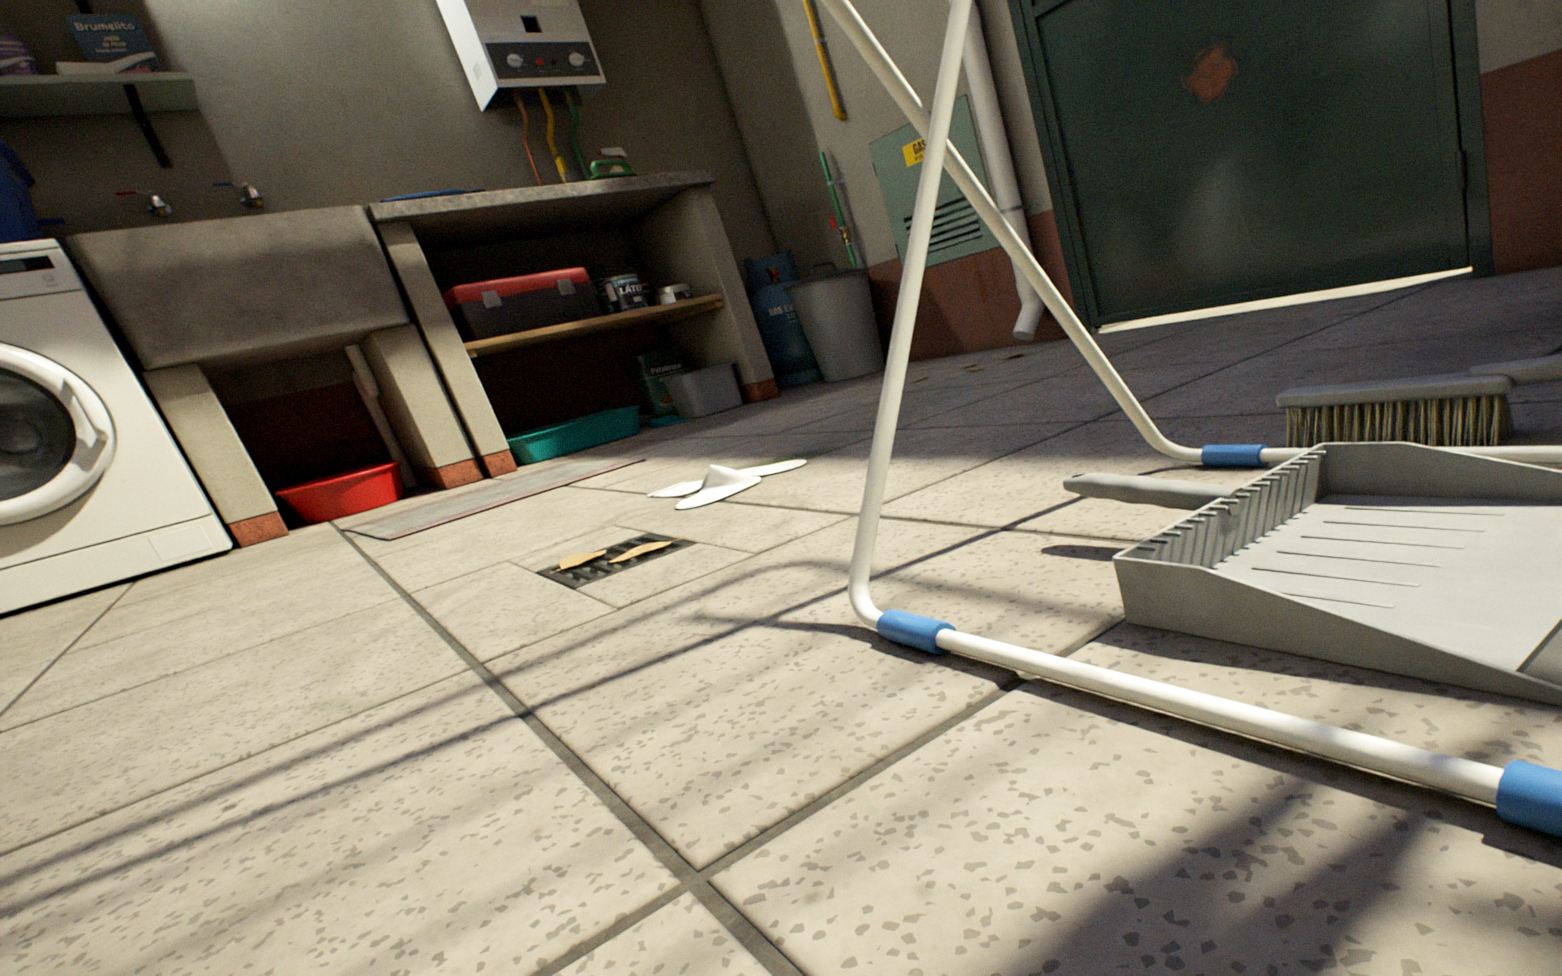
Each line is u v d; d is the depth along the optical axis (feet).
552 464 7.393
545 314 7.742
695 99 10.061
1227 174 6.115
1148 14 6.076
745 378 9.001
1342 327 4.455
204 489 6.585
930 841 1.034
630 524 3.629
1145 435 2.447
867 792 1.173
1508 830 0.840
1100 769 1.099
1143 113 6.409
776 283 9.942
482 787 1.468
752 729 1.444
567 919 1.048
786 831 1.129
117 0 7.050
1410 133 5.165
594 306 8.025
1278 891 0.832
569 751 1.546
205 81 7.419
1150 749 1.118
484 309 7.404
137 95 6.837
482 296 7.386
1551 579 1.287
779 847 1.094
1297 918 0.795
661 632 2.079
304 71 7.827
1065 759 1.140
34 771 2.155
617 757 1.458
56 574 5.674
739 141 10.433
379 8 8.134
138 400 5.848
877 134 8.607
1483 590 1.304
